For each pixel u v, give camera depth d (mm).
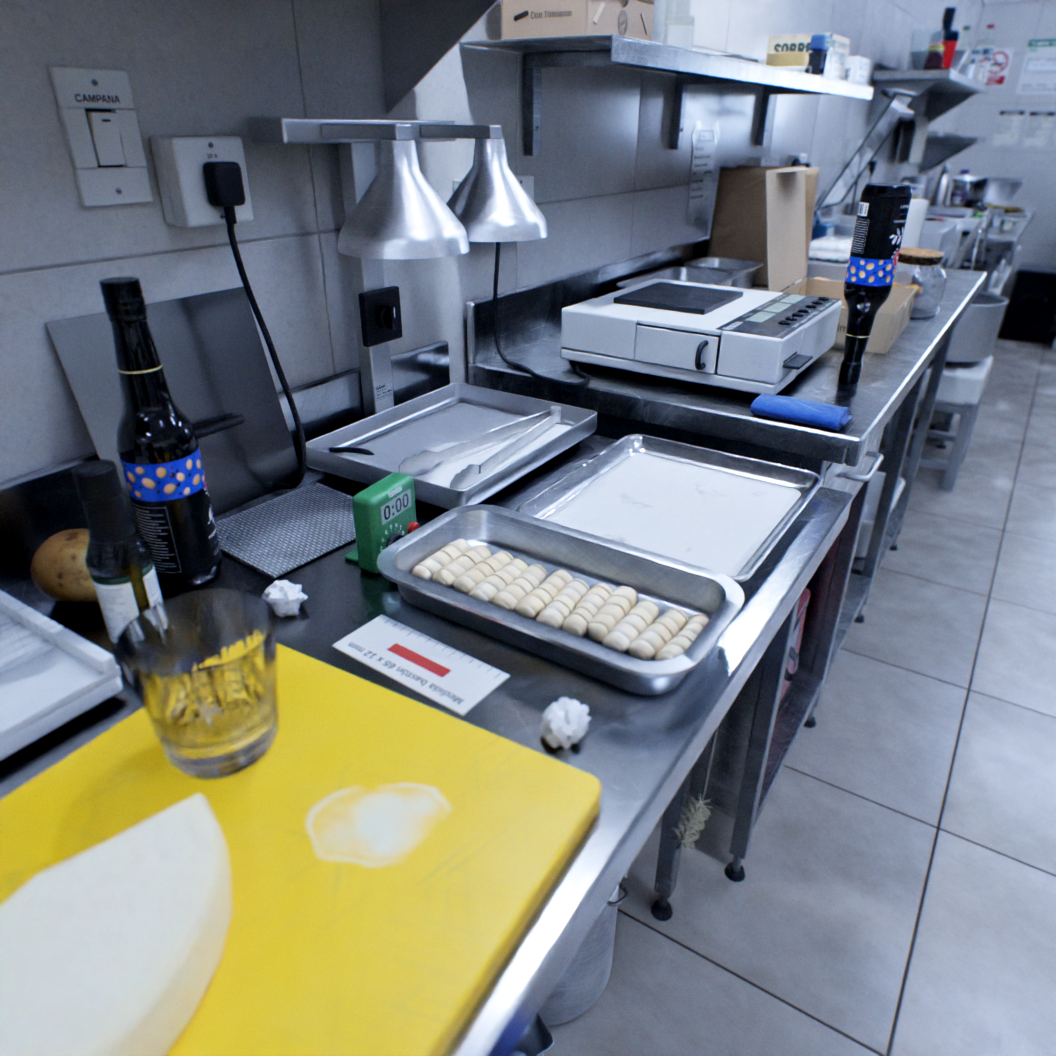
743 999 1252
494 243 1294
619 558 752
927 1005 1246
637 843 521
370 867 450
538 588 718
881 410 1099
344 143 935
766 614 724
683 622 683
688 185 1883
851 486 1333
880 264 1110
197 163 781
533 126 1265
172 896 382
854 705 1893
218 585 759
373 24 969
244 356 912
